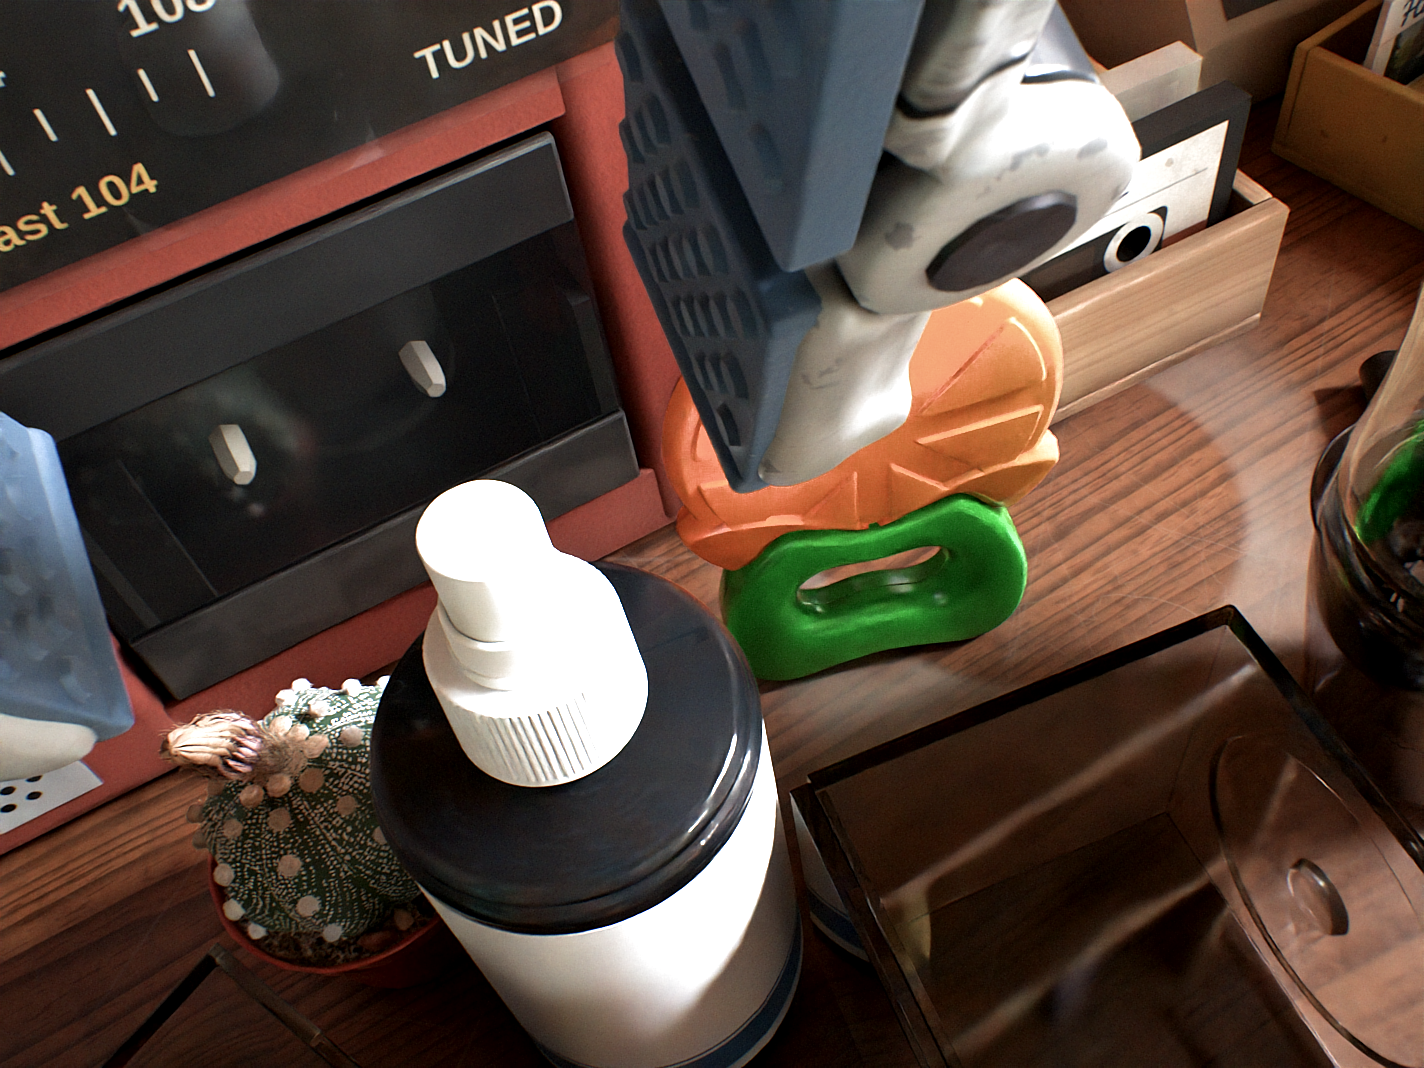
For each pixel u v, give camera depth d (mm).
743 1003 229
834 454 88
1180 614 310
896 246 61
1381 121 366
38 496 89
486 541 158
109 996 286
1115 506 331
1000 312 235
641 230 92
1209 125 312
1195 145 315
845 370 74
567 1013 210
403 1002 277
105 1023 282
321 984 281
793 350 71
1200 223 337
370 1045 272
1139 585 316
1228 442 339
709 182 70
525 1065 266
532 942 186
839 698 307
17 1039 282
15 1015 286
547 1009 211
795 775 297
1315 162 391
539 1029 227
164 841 307
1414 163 365
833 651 302
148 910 297
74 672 82
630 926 185
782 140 54
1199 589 313
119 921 296
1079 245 320
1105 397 351
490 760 178
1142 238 334
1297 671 297
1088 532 327
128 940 293
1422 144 359
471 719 170
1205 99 314
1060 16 63
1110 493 333
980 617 303
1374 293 363
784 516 265
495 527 159
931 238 61
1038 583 320
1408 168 367
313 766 234
